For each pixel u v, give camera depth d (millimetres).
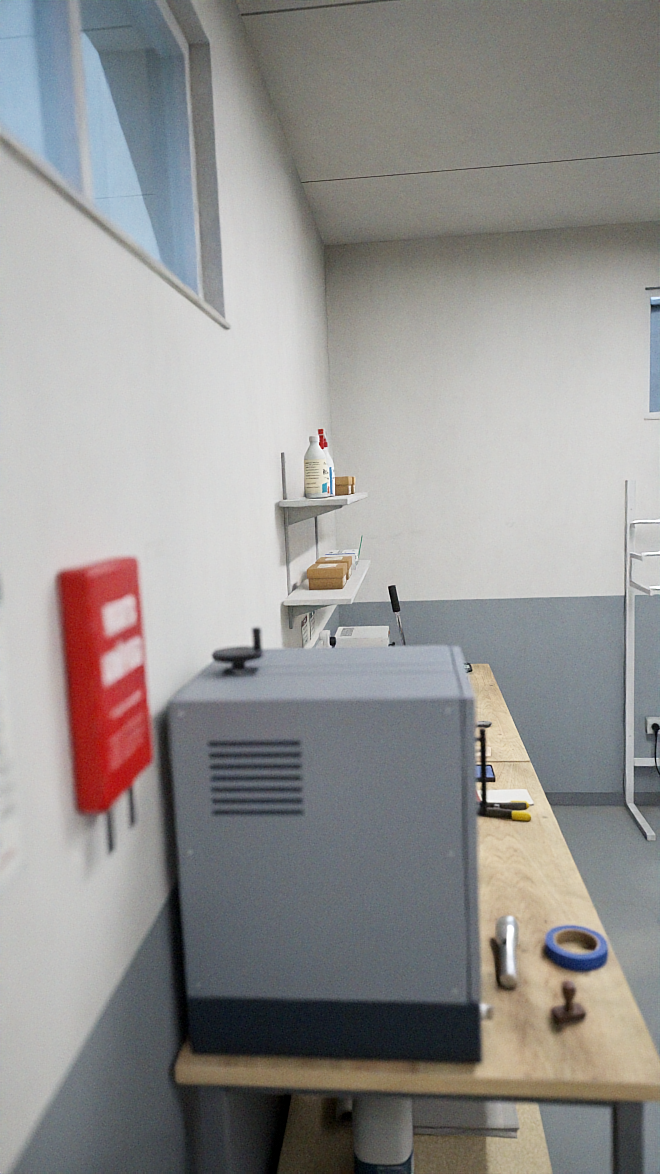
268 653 1546
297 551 2898
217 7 1854
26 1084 829
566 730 4402
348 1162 1961
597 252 4077
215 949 1274
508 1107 2088
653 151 3158
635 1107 1244
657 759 4314
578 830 4130
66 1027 924
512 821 2128
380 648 1550
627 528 4190
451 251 4144
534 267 4115
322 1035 1275
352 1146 2007
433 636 4408
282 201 2774
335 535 4379
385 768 1209
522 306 4144
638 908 3375
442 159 3141
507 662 4386
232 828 1245
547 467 4234
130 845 1142
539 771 4446
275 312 2556
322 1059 1281
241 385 1997
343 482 3016
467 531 4317
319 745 1215
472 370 4209
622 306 4097
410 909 1234
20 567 844
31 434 877
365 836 1226
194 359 1561
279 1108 2242
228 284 1883
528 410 4207
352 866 1234
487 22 2216
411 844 1220
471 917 1228
